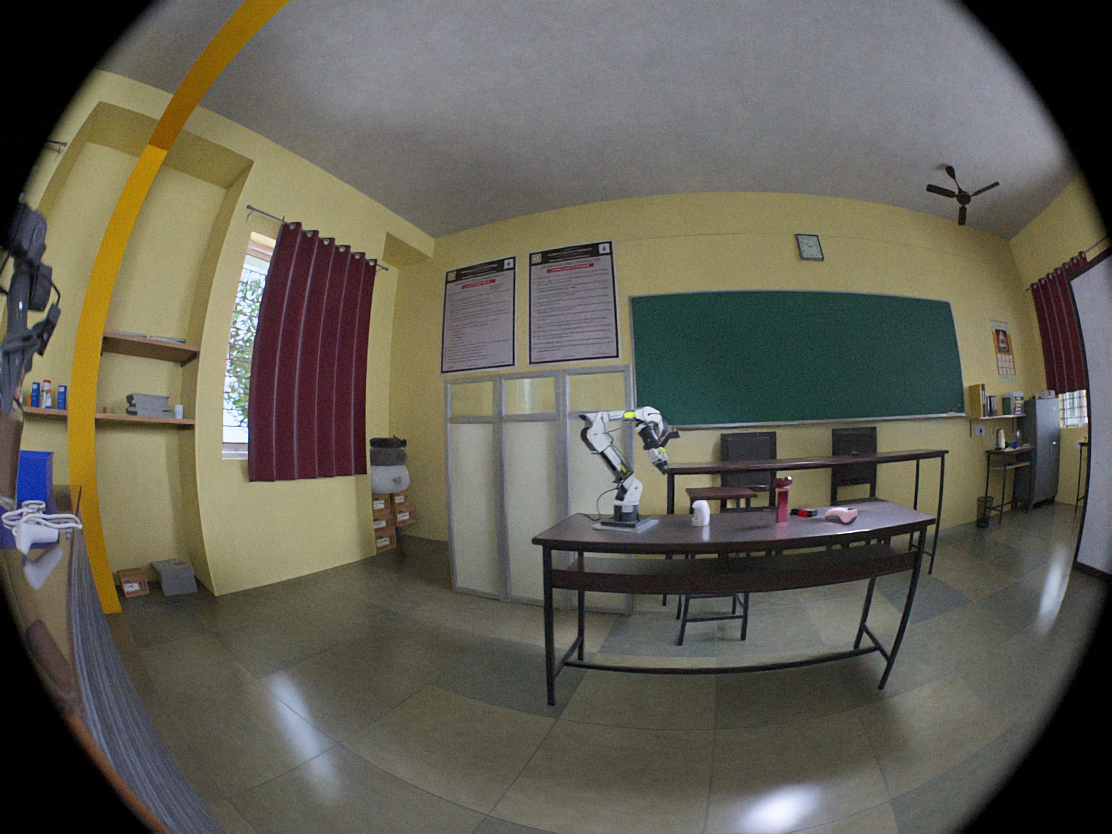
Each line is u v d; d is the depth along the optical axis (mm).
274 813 348
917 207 2423
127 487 1372
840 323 2936
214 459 1899
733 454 3137
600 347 3702
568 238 3871
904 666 900
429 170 3029
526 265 4009
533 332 3929
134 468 1464
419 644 1792
